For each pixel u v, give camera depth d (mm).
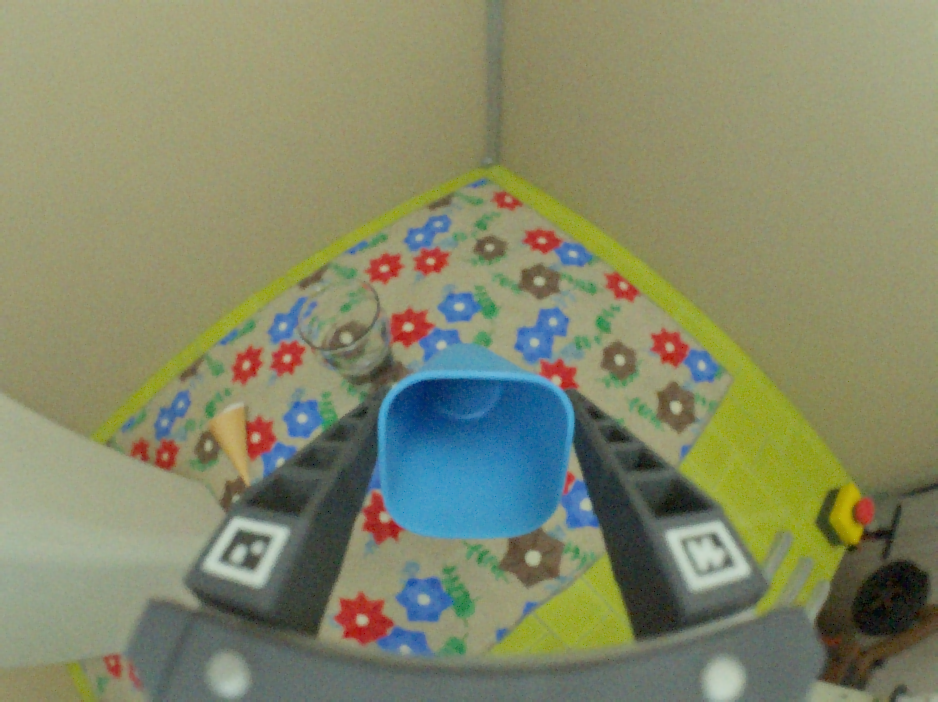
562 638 306
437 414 204
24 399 263
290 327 510
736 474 381
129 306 372
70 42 99
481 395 209
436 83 479
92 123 185
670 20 250
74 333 310
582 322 500
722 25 209
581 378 458
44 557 90
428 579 340
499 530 121
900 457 248
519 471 149
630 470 91
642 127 394
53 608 91
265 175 417
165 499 270
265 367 477
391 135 510
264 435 427
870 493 301
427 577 341
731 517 354
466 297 525
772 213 314
